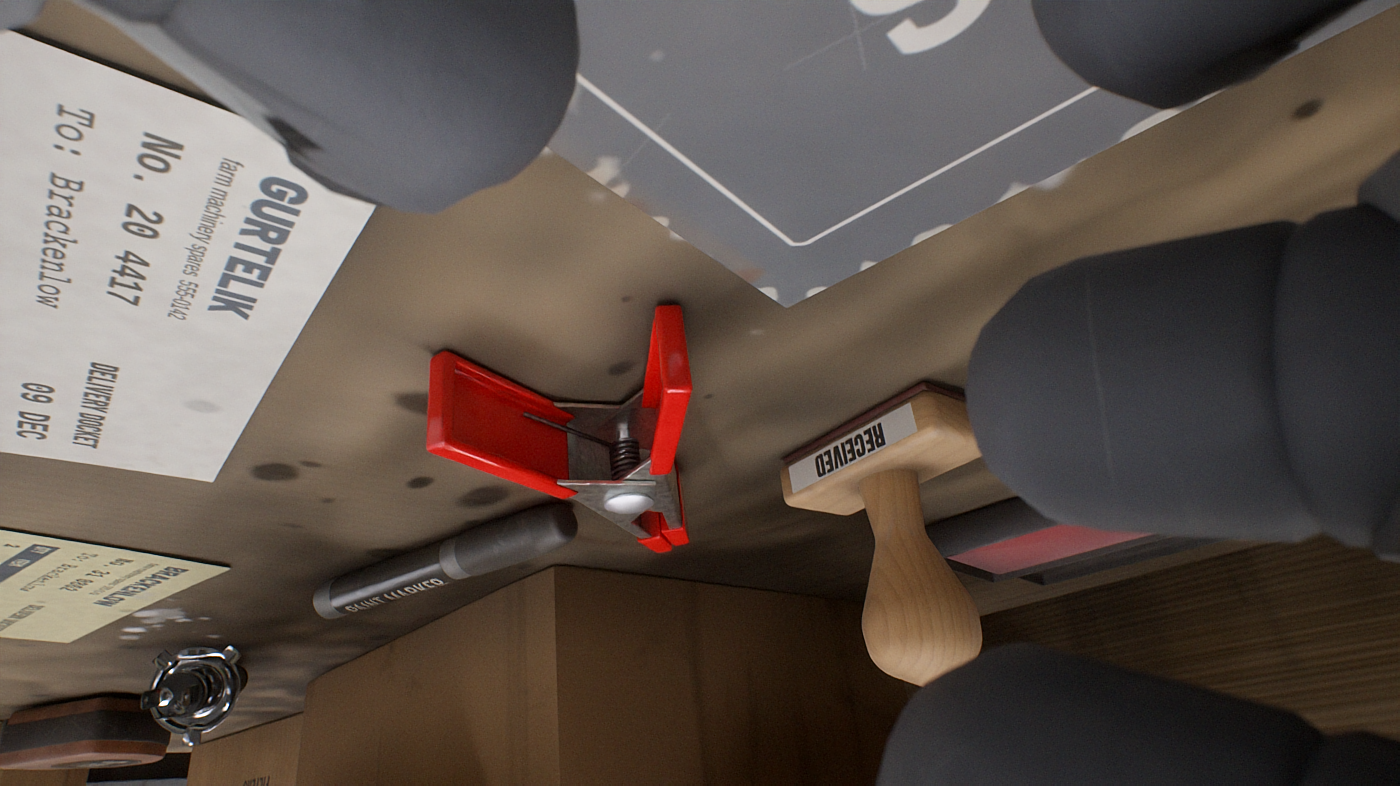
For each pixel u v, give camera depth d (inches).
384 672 17.28
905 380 8.81
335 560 12.34
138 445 8.29
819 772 15.38
